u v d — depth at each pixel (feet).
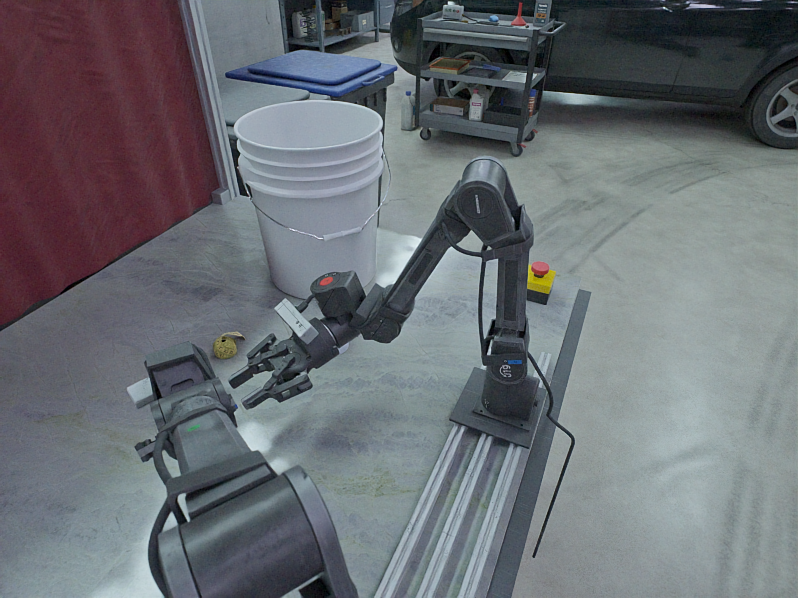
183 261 4.233
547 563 4.867
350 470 2.662
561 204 10.856
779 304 8.121
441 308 3.754
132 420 2.913
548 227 10.060
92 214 3.965
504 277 2.313
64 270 3.894
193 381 1.874
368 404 3.019
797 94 12.935
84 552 2.314
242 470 1.010
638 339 7.433
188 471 1.117
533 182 11.732
